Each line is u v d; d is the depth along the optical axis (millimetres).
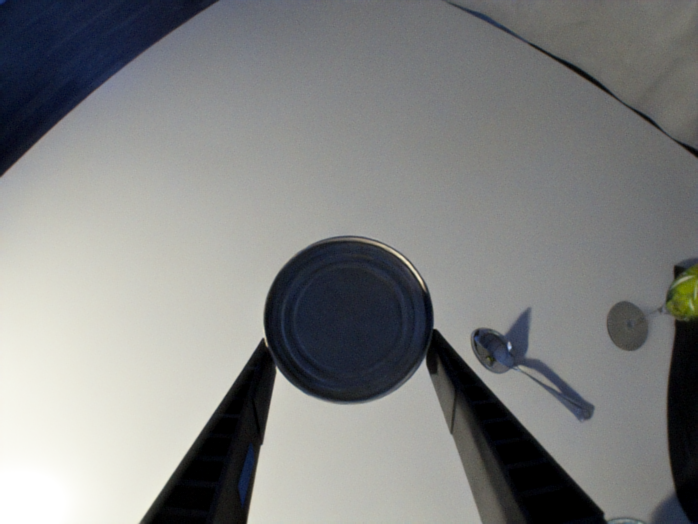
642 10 516
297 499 446
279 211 593
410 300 180
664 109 603
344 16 763
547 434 458
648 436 442
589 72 679
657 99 602
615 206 572
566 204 577
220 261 568
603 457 439
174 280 560
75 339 532
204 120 671
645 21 523
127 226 599
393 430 473
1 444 473
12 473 457
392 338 176
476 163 609
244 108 675
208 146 647
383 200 591
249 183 614
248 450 127
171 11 2125
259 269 560
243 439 124
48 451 469
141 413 491
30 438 476
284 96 680
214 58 735
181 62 739
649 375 473
